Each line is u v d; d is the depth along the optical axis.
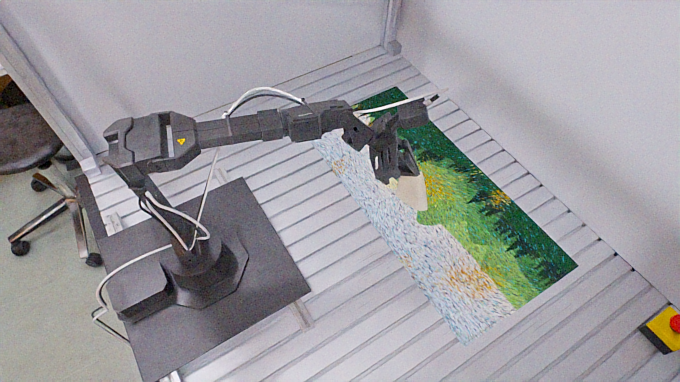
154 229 1.047
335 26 1.364
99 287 0.810
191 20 1.087
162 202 0.765
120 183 1.166
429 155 1.249
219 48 1.191
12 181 2.020
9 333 1.623
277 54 1.318
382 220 1.118
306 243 1.075
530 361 0.926
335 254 1.060
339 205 1.143
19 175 2.040
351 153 1.246
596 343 0.951
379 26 1.473
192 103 1.277
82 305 1.690
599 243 1.096
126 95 1.141
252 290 0.964
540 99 1.079
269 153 1.250
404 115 0.699
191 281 0.912
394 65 1.478
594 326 0.973
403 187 0.880
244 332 0.946
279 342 0.940
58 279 1.749
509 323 0.972
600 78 0.920
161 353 0.882
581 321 0.979
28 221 1.899
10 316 1.660
